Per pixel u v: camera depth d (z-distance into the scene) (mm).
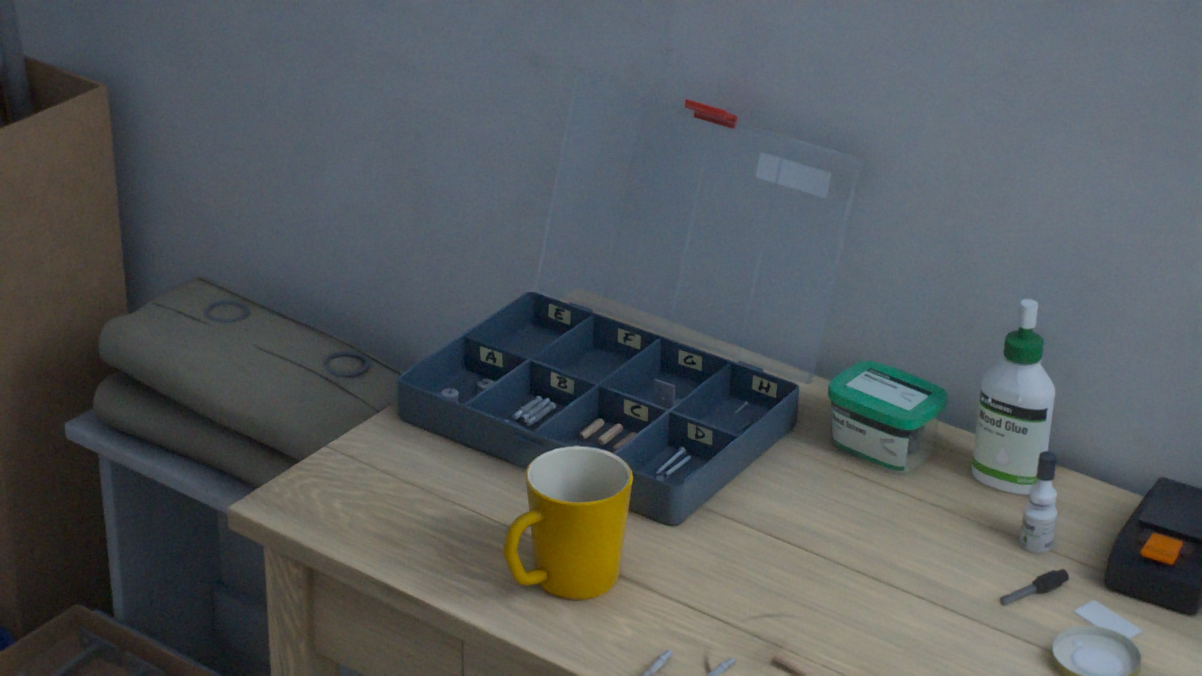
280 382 2336
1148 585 1829
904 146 1996
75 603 2752
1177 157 1845
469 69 2262
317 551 1878
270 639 2006
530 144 2253
